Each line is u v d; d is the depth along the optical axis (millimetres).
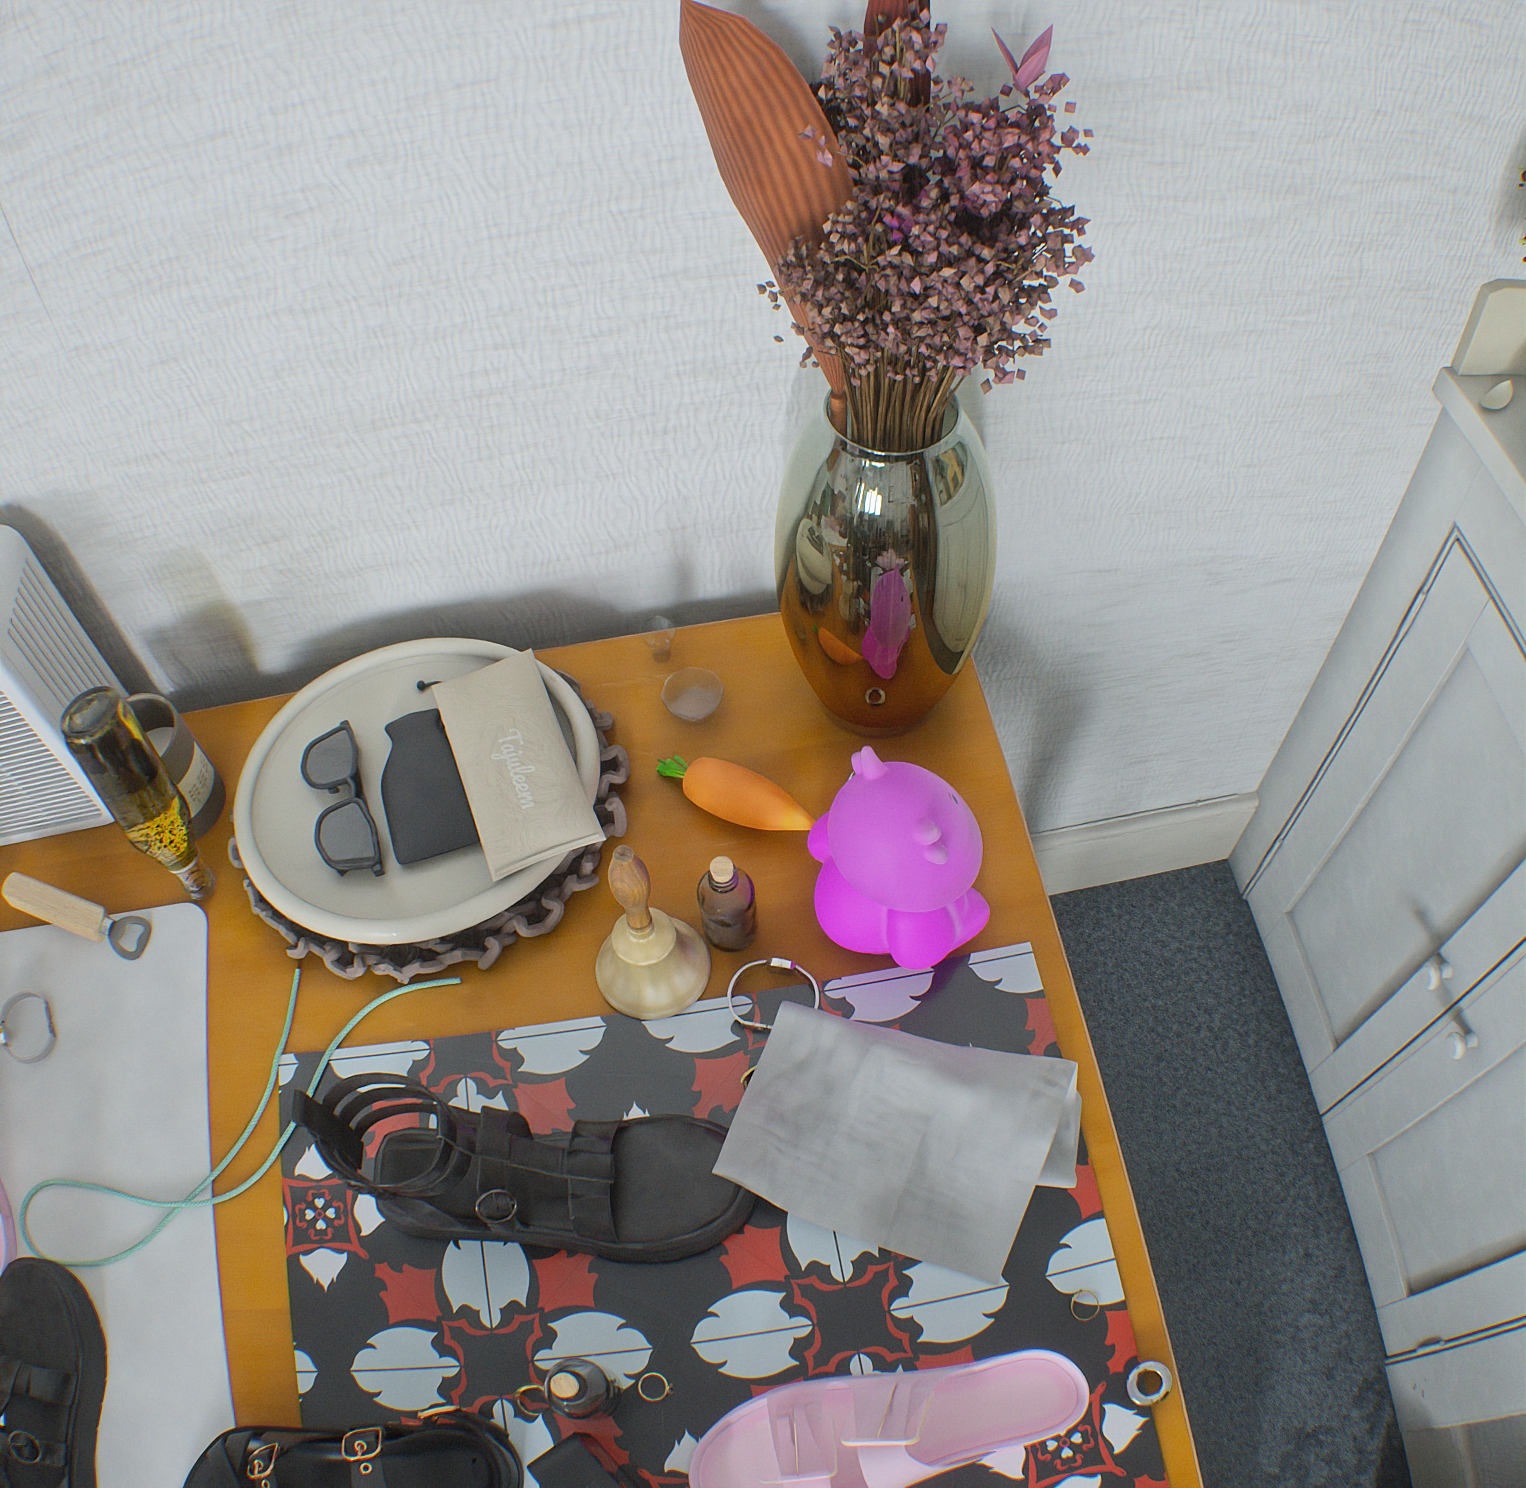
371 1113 709
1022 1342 703
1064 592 1151
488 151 678
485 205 710
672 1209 730
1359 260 846
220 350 753
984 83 692
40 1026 832
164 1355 690
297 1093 619
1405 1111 1238
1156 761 1461
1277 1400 1268
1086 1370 689
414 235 717
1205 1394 1284
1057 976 851
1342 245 832
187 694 1043
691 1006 845
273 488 868
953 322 597
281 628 999
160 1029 835
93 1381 657
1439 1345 1131
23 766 855
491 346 806
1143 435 987
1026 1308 716
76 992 850
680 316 816
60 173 601
